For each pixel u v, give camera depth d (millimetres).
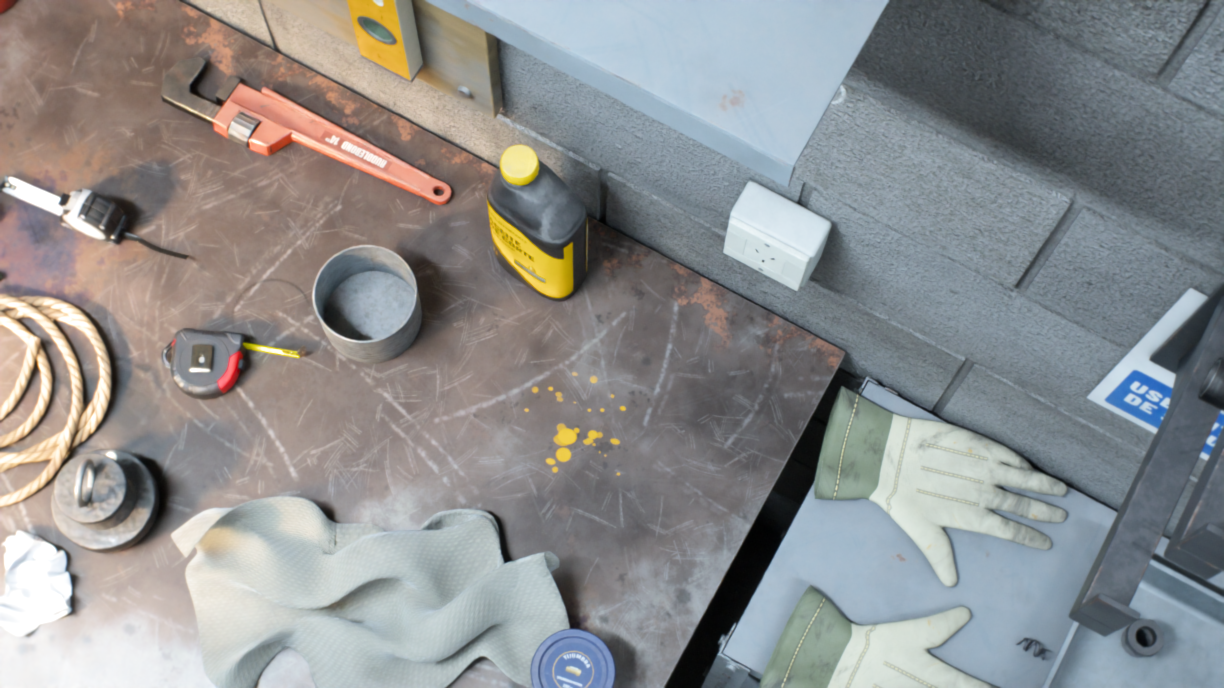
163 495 1815
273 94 1930
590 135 1738
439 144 1937
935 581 1849
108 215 1846
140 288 1880
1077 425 1750
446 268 1895
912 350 1797
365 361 1854
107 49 1961
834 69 980
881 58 1328
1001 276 1542
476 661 1774
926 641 1818
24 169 1917
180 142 1930
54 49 1959
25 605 1770
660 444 1844
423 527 1772
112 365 1854
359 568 1725
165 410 1842
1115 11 1127
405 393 1853
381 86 1907
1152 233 1349
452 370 1862
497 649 1752
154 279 1883
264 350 1856
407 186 1908
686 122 983
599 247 1906
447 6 1010
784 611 1836
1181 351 1478
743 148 975
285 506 1775
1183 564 1069
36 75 1949
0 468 1809
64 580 1769
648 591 1798
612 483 1830
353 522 1812
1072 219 1401
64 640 1770
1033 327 1604
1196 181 1255
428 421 1845
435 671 1760
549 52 995
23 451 1815
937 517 1859
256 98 1931
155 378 1851
